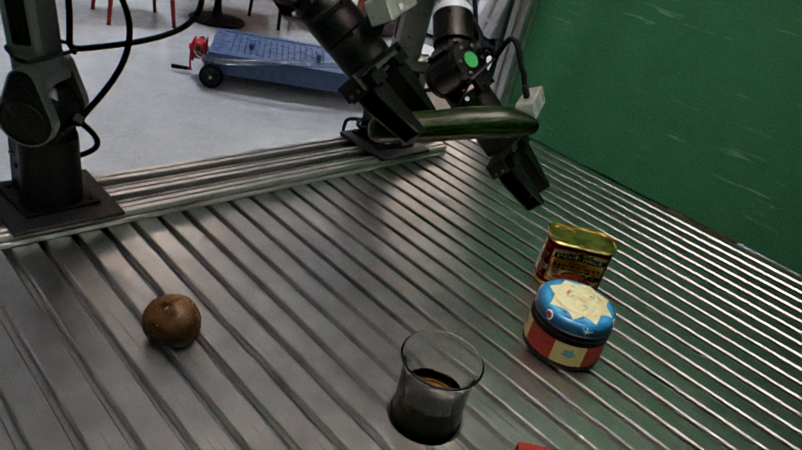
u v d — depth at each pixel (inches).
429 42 144.75
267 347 26.61
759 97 44.47
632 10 49.16
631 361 31.78
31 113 26.86
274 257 32.50
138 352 24.77
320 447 22.72
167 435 21.75
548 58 55.31
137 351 24.81
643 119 50.56
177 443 21.56
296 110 129.92
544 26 54.83
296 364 26.11
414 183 44.15
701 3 45.60
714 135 47.14
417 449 23.62
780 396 31.64
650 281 39.36
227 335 26.71
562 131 56.13
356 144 45.82
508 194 46.07
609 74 51.67
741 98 45.28
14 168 30.12
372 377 26.43
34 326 24.76
